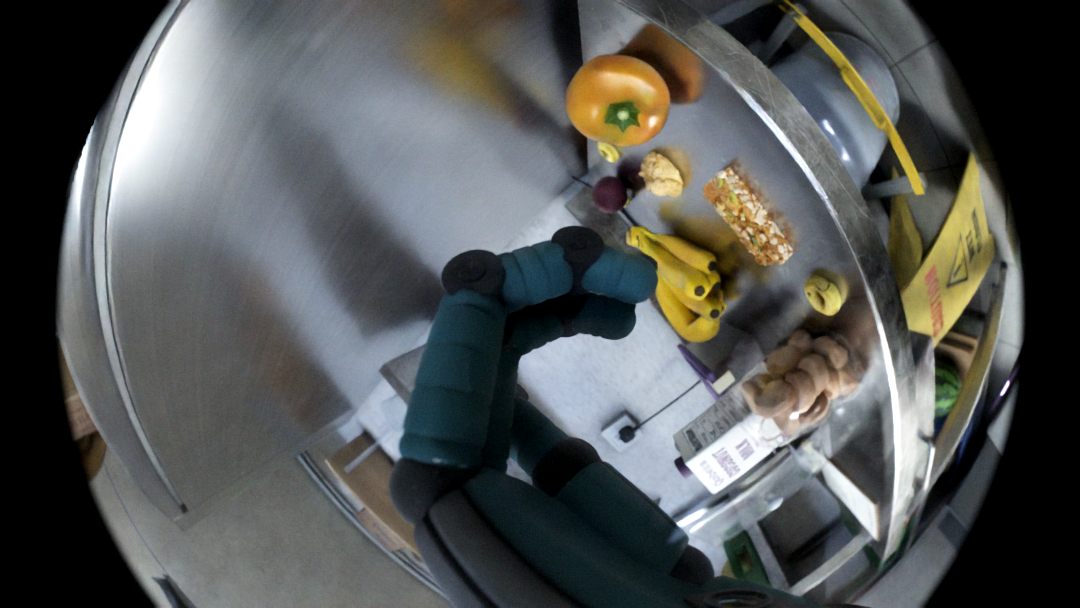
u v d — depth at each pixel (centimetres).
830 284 13.9
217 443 21.1
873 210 47.5
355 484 71.6
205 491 21.3
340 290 28.0
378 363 62.5
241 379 20.8
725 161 17.0
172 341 9.5
